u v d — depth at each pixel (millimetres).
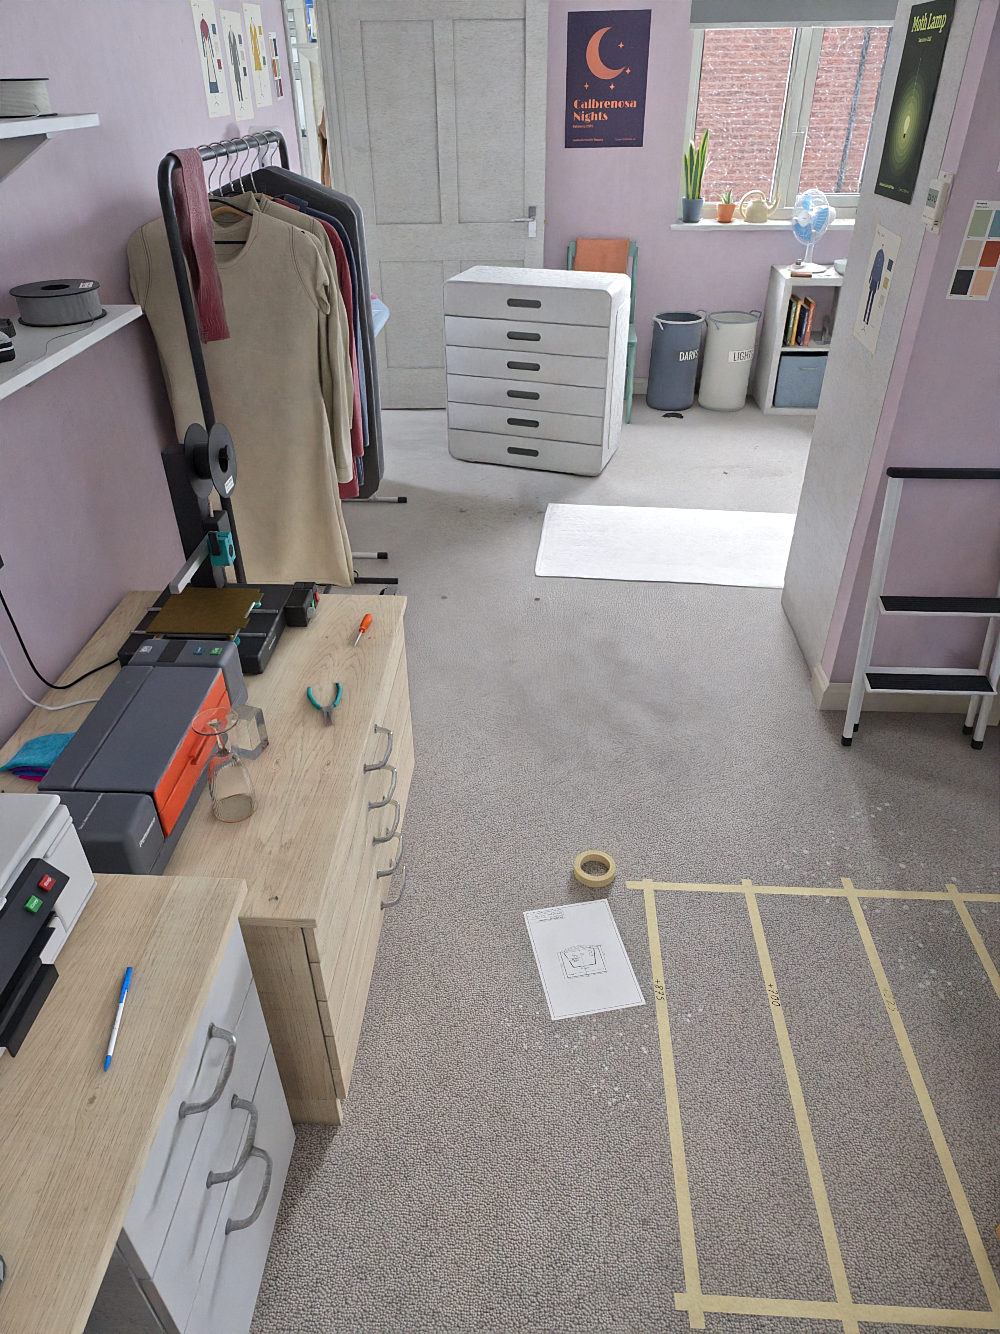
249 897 1382
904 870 2229
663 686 2900
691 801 2446
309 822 1518
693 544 3744
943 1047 1828
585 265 4978
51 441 1873
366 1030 1876
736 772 2544
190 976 1121
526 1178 1622
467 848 2309
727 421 5037
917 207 2174
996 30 1812
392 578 3312
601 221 4959
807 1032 1860
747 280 5088
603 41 4490
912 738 2663
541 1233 1546
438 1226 1557
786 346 4933
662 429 4939
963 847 2292
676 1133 1687
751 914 2119
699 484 4288
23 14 1740
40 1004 1054
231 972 1266
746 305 5165
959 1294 1462
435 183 4610
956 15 1987
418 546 3767
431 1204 1587
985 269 2061
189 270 1919
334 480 2393
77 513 1984
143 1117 971
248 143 2211
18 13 1723
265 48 3193
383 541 3810
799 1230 1545
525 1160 1649
